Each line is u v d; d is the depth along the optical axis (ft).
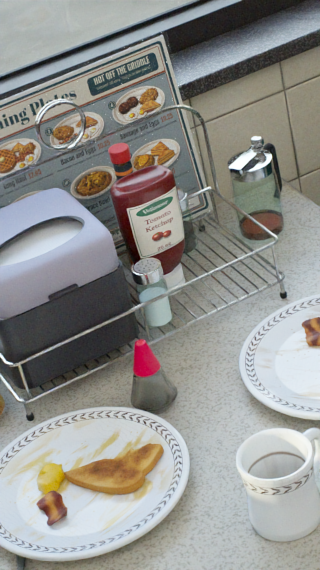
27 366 5.574
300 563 4.733
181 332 5.998
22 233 5.679
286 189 6.822
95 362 5.945
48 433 5.506
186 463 5.162
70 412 5.564
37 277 5.417
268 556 4.790
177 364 5.812
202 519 5.008
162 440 5.326
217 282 6.264
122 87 6.169
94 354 5.705
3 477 5.342
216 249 6.497
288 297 6.052
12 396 5.864
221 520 4.984
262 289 5.950
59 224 5.774
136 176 5.839
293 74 6.788
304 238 6.420
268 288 6.141
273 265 6.081
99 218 6.295
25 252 5.641
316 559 4.733
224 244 6.519
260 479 4.676
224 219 6.707
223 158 6.829
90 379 5.850
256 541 4.861
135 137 6.261
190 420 5.488
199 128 6.691
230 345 5.847
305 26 6.739
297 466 4.905
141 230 5.800
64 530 5.058
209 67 6.580
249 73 6.613
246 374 5.539
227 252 6.456
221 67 6.553
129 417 5.476
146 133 6.278
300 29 6.723
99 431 5.478
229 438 5.349
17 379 5.614
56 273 5.445
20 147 6.046
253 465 4.888
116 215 5.833
